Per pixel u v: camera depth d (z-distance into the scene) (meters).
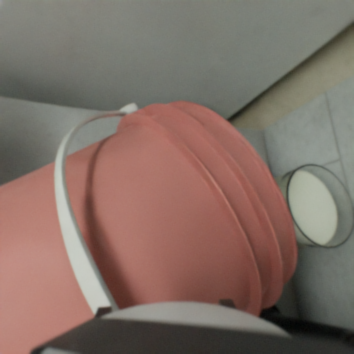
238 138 0.186
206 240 0.162
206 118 0.198
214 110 0.443
